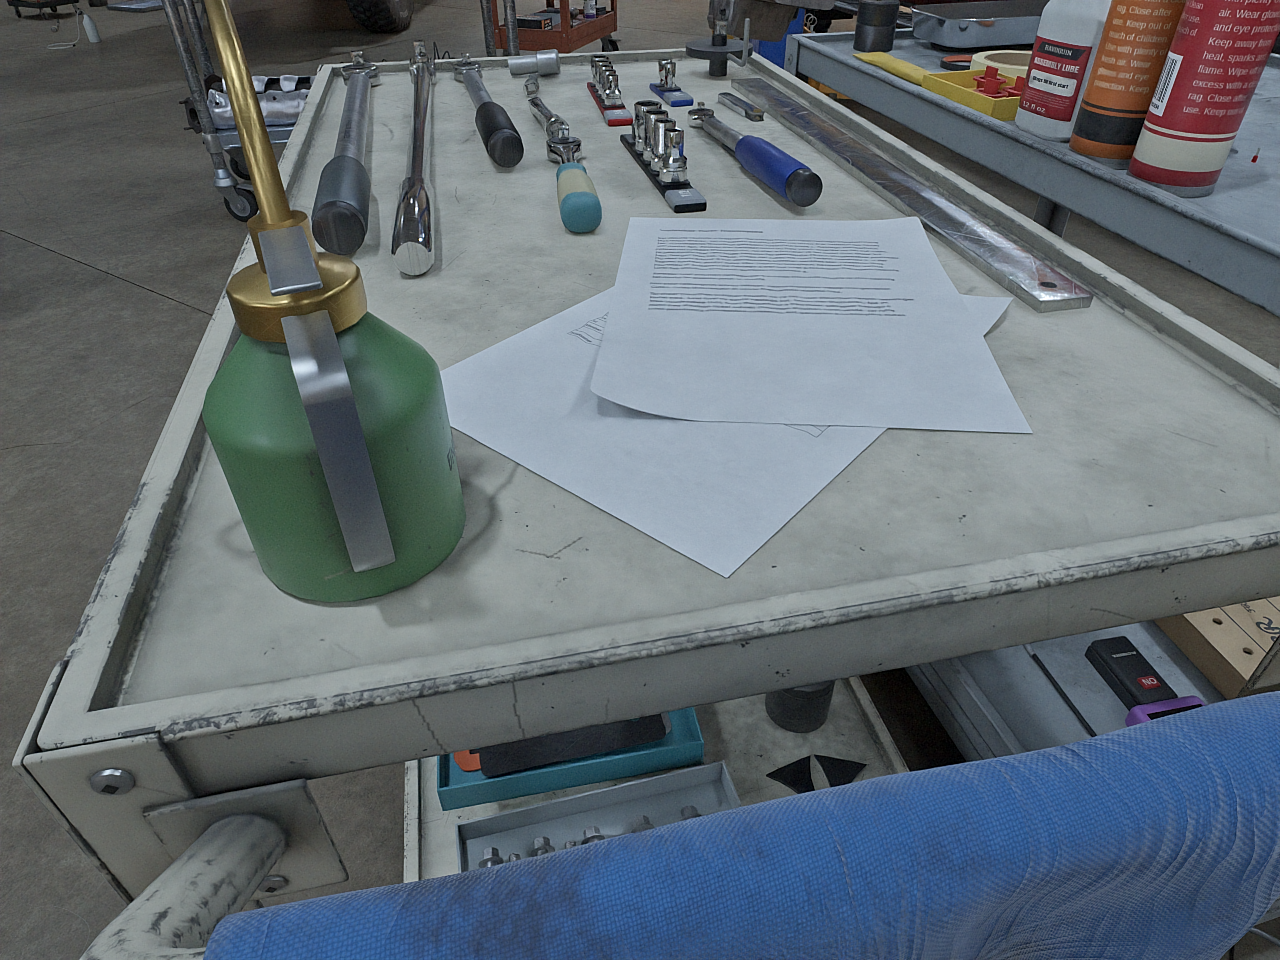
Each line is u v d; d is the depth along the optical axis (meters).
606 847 0.188
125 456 1.829
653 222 0.616
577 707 0.289
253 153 0.247
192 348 2.223
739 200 0.656
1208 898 0.213
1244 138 0.792
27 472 1.783
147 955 0.176
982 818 0.189
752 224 0.611
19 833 1.130
